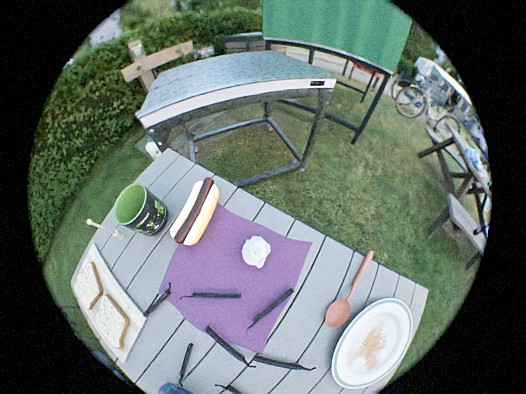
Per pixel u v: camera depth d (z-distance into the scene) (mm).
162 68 1319
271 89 516
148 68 1023
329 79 541
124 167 1311
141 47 798
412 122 1911
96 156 1176
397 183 1163
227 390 122
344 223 998
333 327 177
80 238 872
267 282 241
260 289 235
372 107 989
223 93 464
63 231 833
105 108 1014
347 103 1950
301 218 1027
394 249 863
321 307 213
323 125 1561
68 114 619
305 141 1428
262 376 145
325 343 175
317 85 554
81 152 959
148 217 234
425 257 766
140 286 223
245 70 549
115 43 609
